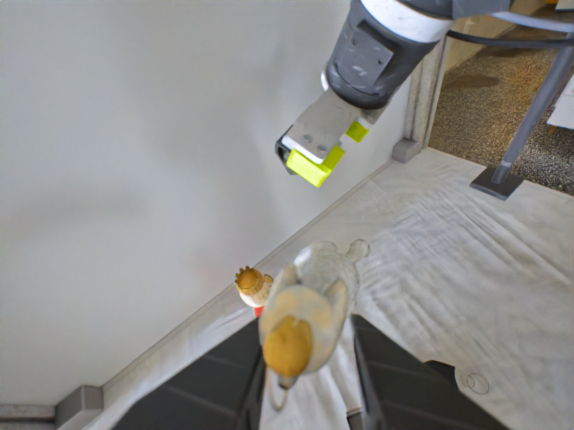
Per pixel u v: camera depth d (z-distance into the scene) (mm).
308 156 144
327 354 62
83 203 231
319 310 63
